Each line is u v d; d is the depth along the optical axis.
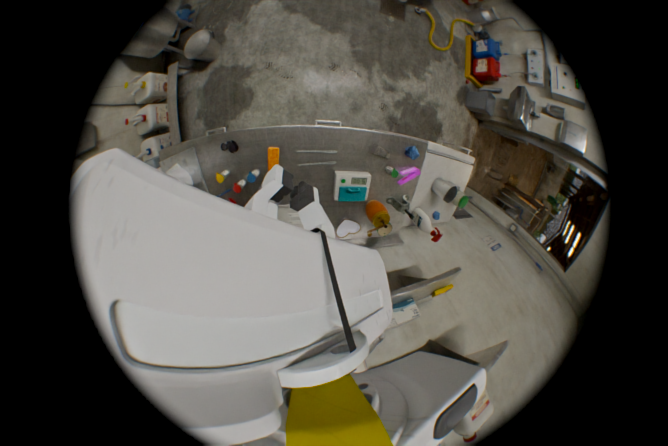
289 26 0.590
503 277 0.548
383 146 0.565
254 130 0.434
